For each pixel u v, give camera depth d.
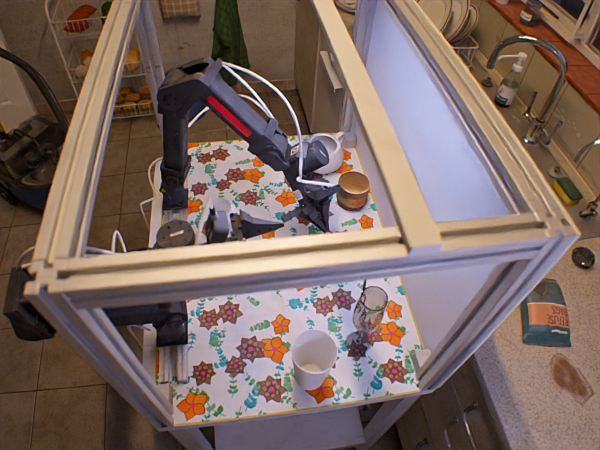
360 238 0.452
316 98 2.308
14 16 2.208
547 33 1.409
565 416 0.806
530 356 0.889
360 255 0.438
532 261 0.500
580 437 0.778
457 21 1.538
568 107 1.265
